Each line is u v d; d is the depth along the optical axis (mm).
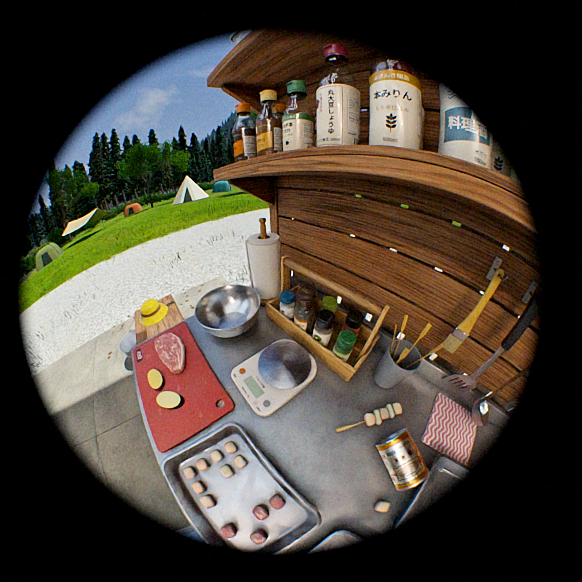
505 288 152
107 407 803
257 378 374
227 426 266
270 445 264
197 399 329
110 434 638
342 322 503
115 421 737
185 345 456
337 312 503
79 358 1090
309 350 451
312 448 256
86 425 596
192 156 36697
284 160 217
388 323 418
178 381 361
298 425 299
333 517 132
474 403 198
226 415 314
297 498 161
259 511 141
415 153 98
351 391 352
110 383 985
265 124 255
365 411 307
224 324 539
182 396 329
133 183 26944
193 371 389
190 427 273
